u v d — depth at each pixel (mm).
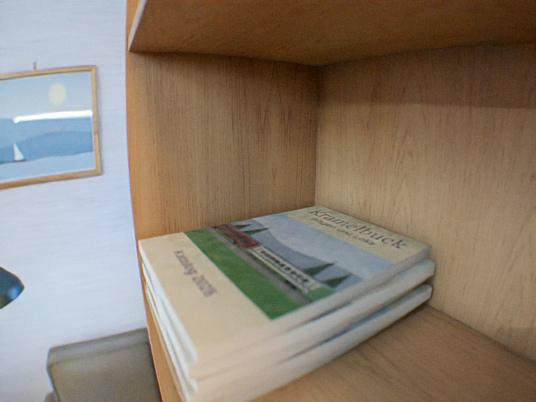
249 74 428
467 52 265
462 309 302
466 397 203
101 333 1269
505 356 237
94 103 1072
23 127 949
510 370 218
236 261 305
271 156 474
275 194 492
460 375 228
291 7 219
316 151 518
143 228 393
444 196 316
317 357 249
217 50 370
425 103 323
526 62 212
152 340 429
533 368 212
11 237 994
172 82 375
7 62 865
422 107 328
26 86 923
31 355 1095
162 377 449
